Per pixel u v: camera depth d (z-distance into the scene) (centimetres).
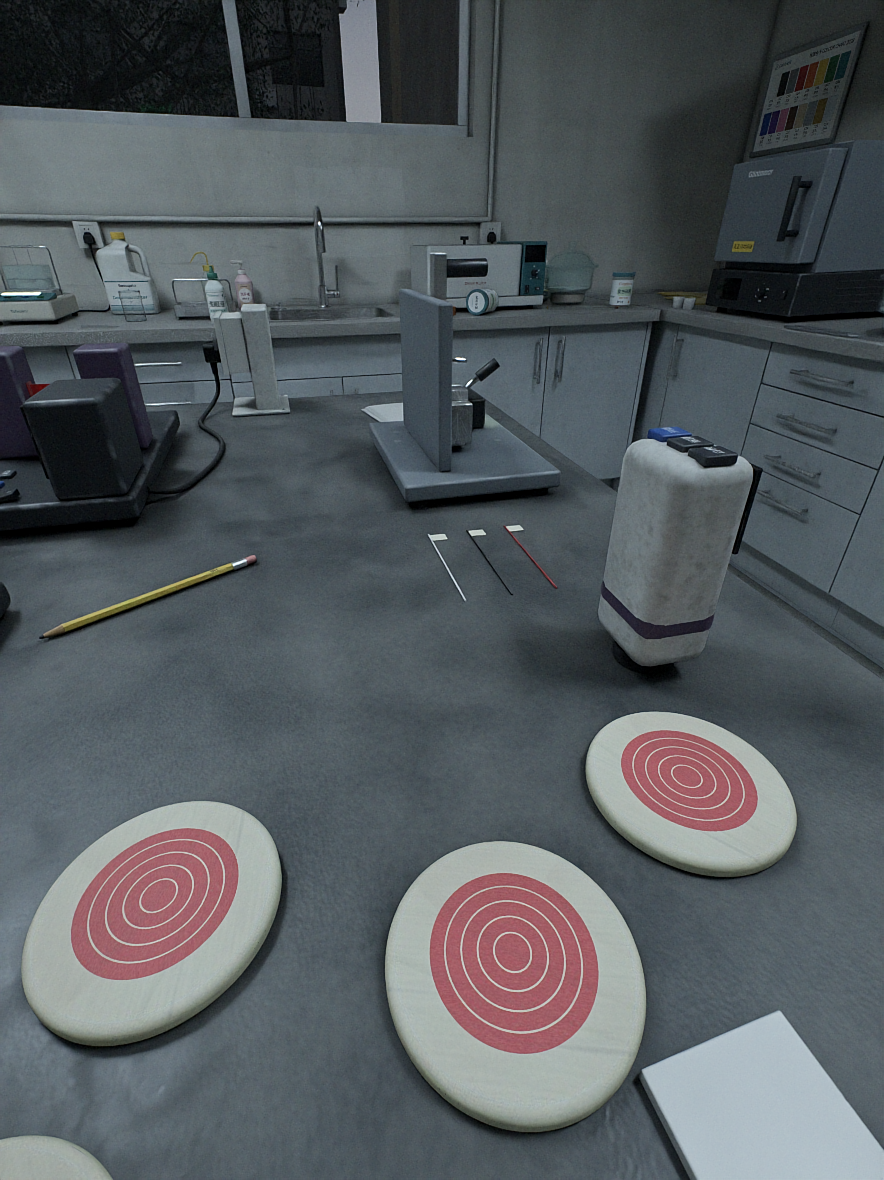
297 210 240.9
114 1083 20.8
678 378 234.0
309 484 70.7
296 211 241.0
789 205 174.5
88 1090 20.6
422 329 63.9
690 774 30.9
